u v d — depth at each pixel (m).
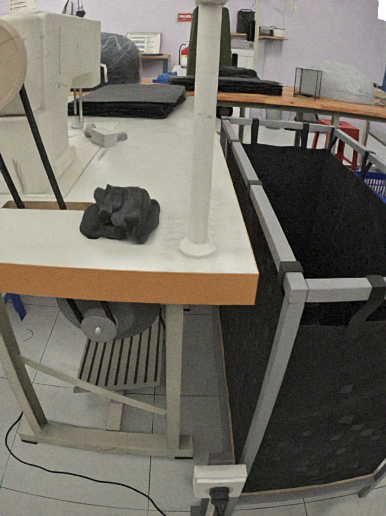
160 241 0.433
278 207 1.319
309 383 0.508
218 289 0.391
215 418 1.023
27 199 0.520
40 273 0.378
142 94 1.130
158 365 1.055
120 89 1.236
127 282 0.384
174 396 0.756
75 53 0.635
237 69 1.810
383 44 4.446
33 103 0.485
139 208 0.435
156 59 4.018
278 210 1.325
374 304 0.412
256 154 1.233
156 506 0.746
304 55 4.562
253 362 0.681
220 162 0.700
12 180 0.518
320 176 1.270
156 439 0.897
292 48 4.522
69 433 0.881
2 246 0.402
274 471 0.647
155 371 1.031
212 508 0.640
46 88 0.520
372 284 0.401
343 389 0.521
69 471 0.814
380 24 4.316
